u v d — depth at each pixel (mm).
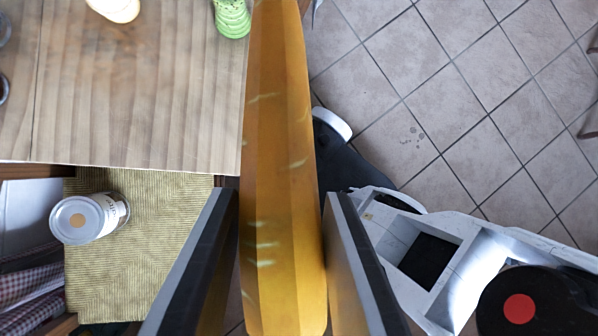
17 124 367
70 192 682
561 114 1405
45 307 767
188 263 61
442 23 1309
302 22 1211
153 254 715
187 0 398
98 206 589
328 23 1228
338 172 1060
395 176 1274
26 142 368
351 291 62
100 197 618
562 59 1405
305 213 87
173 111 395
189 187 723
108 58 383
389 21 1272
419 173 1294
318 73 1222
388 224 504
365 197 676
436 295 333
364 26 1253
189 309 50
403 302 361
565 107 1408
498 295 285
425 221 419
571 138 1413
